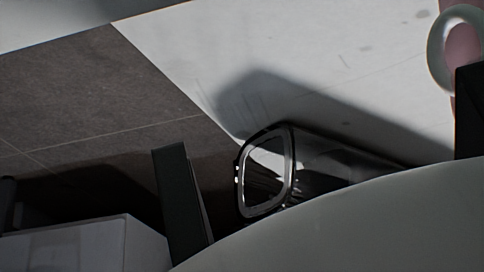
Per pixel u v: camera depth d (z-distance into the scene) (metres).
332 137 0.279
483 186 0.073
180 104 2.059
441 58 0.139
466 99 0.105
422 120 0.268
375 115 0.265
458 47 0.143
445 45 0.148
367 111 0.263
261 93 0.253
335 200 0.076
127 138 2.225
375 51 0.232
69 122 2.144
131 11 0.078
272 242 0.074
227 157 2.327
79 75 1.936
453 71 0.144
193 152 2.299
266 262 0.072
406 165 0.298
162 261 2.321
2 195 2.413
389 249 0.069
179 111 2.091
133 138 2.225
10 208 2.407
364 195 0.075
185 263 0.079
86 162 2.359
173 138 2.224
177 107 2.073
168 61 0.237
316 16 0.217
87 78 1.948
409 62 0.237
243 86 0.249
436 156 0.292
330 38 0.226
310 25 0.221
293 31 0.223
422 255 0.067
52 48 1.833
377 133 0.276
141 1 0.077
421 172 0.077
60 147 2.274
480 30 0.130
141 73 1.929
